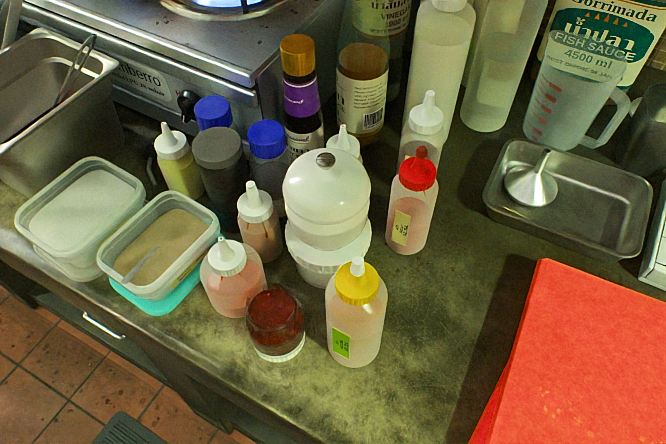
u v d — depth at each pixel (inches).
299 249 25.83
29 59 31.83
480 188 31.88
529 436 21.70
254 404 25.04
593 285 25.83
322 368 25.37
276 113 29.95
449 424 23.73
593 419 22.09
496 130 34.80
